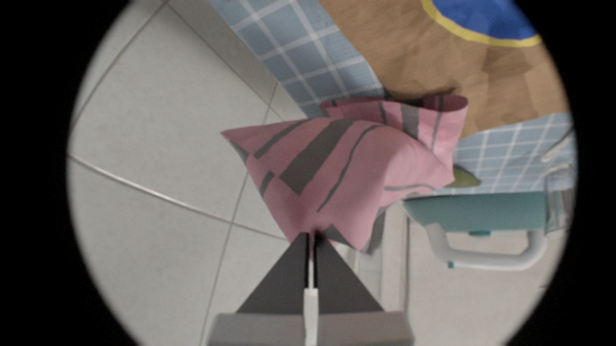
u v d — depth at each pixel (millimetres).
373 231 1983
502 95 173
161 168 215
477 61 150
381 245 1897
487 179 321
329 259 97
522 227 345
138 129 197
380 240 1920
